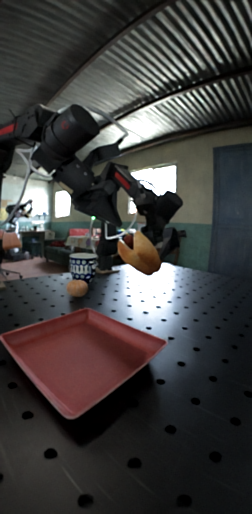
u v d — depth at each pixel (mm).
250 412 149
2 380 194
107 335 316
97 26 843
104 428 149
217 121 1913
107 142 2966
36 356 243
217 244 2326
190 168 2490
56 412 163
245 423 137
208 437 130
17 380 200
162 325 373
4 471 88
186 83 1394
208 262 2427
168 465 107
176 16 697
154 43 981
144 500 78
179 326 367
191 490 82
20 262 4466
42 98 1744
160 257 424
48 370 218
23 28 793
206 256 2444
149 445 129
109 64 1264
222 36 771
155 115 2054
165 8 653
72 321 342
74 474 99
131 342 293
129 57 1155
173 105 1795
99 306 460
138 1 622
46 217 5911
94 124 260
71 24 820
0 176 447
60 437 133
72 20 777
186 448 122
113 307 458
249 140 1820
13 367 222
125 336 305
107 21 796
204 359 258
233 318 392
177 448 124
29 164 363
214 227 2323
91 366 234
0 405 156
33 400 174
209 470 96
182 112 1888
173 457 115
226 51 890
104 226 773
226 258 2240
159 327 365
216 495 73
